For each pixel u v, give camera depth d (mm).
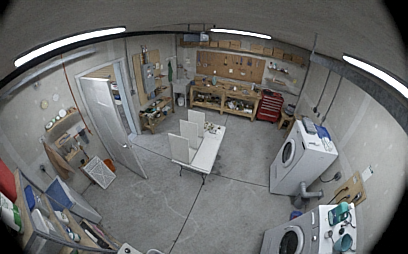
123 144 1852
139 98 3148
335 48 681
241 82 4005
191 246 1332
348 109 1186
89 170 1811
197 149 2264
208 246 1332
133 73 2732
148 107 3542
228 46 3331
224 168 2612
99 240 842
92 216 1253
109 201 1790
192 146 2235
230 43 3397
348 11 101
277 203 1835
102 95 1354
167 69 4025
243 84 3992
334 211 489
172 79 4490
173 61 4221
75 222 713
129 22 951
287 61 3048
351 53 480
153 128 3399
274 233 1125
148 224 1584
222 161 2767
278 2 322
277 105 3449
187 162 1961
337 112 1499
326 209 599
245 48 3367
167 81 4222
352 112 1078
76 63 1391
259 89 3866
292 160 1614
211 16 950
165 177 2402
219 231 1544
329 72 1766
